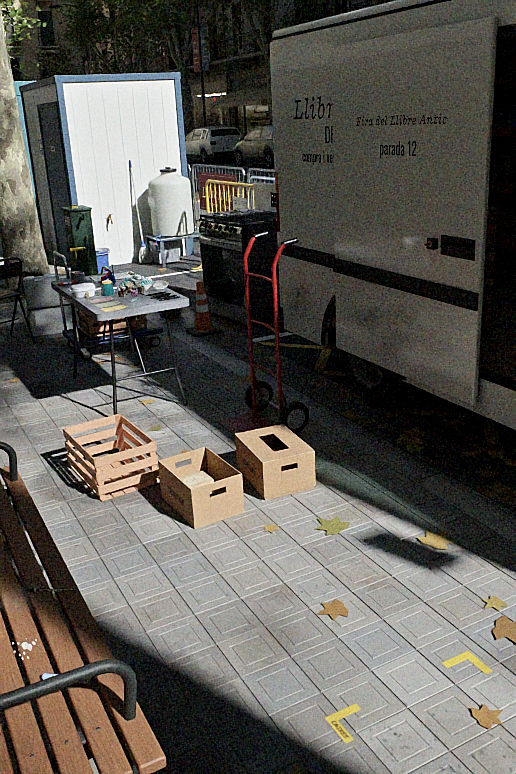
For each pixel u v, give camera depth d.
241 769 2.164
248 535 3.383
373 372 4.695
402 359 4.188
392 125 3.848
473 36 3.242
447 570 3.045
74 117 9.210
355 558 3.162
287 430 3.946
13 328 7.098
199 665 2.589
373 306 4.332
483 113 3.284
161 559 3.229
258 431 3.953
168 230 9.584
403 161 3.830
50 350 6.334
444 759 2.160
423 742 2.223
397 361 4.234
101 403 5.070
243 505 3.563
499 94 5.581
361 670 2.525
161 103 9.673
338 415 4.659
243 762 2.187
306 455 3.680
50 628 2.115
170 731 2.313
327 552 3.216
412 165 3.775
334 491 3.729
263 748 2.232
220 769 2.168
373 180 4.086
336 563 3.140
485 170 3.349
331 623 2.767
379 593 2.924
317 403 4.870
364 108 4.025
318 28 4.329
